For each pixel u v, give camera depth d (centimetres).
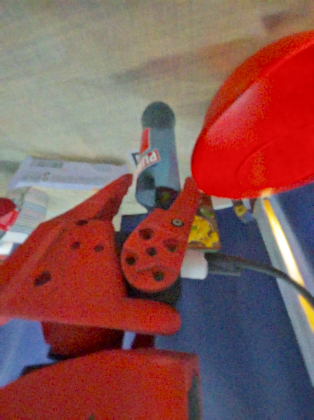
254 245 32.8
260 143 8.9
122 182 10.0
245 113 7.6
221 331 28.4
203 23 10.0
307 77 6.2
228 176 12.1
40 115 15.7
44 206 29.9
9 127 16.9
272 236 30.8
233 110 7.5
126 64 11.9
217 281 32.6
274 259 28.8
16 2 9.1
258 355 26.1
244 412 23.4
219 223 38.1
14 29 10.1
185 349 29.0
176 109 15.3
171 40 10.7
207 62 11.9
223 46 11.1
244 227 34.9
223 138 8.9
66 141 18.8
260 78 6.4
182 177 26.4
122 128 17.2
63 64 11.9
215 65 12.1
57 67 12.0
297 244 25.8
